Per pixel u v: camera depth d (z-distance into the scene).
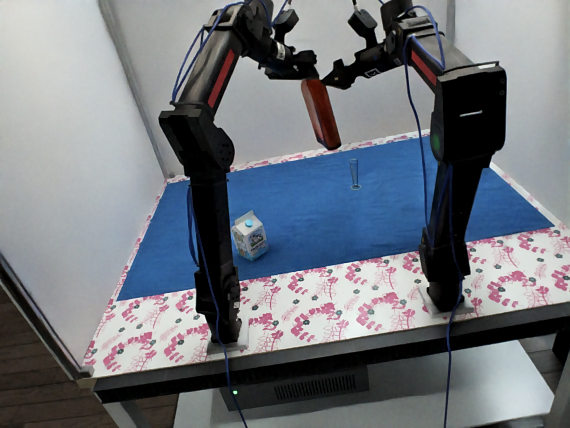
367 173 1.309
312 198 1.236
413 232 1.005
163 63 1.355
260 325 0.836
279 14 0.783
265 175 1.432
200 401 1.260
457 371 1.188
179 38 1.316
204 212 0.712
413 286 0.851
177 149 0.686
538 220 0.955
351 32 1.331
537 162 0.992
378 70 0.810
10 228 0.700
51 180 0.843
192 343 0.827
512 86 1.041
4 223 0.687
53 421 1.559
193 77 0.674
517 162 1.085
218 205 0.711
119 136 1.217
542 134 0.950
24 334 2.029
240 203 1.292
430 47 0.602
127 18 1.276
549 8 0.840
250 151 1.539
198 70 0.678
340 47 1.355
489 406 1.082
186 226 1.230
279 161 1.515
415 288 0.845
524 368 1.155
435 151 0.579
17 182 0.738
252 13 0.728
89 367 0.796
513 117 1.064
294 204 1.225
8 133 0.735
